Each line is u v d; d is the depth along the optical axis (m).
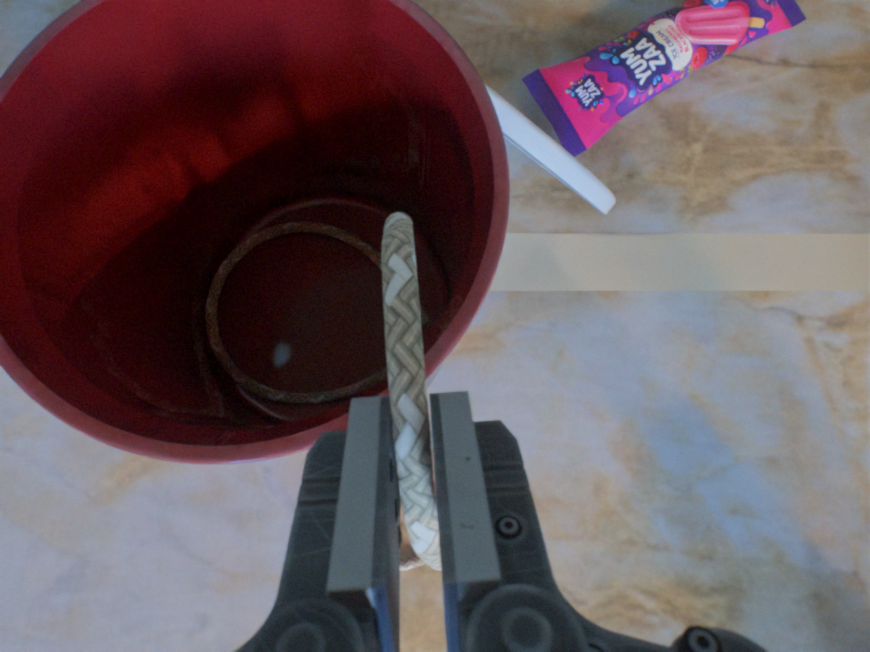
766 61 0.361
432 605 0.289
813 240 0.335
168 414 0.173
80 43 0.173
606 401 0.313
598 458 0.306
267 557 0.293
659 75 0.327
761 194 0.341
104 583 0.289
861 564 0.296
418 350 0.087
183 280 0.285
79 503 0.298
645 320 0.323
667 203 0.339
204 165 0.256
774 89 0.357
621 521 0.299
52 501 0.298
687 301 0.326
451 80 0.171
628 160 0.345
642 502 0.302
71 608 0.287
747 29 0.338
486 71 0.357
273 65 0.215
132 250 0.235
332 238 0.327
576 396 0.313
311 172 0.302
